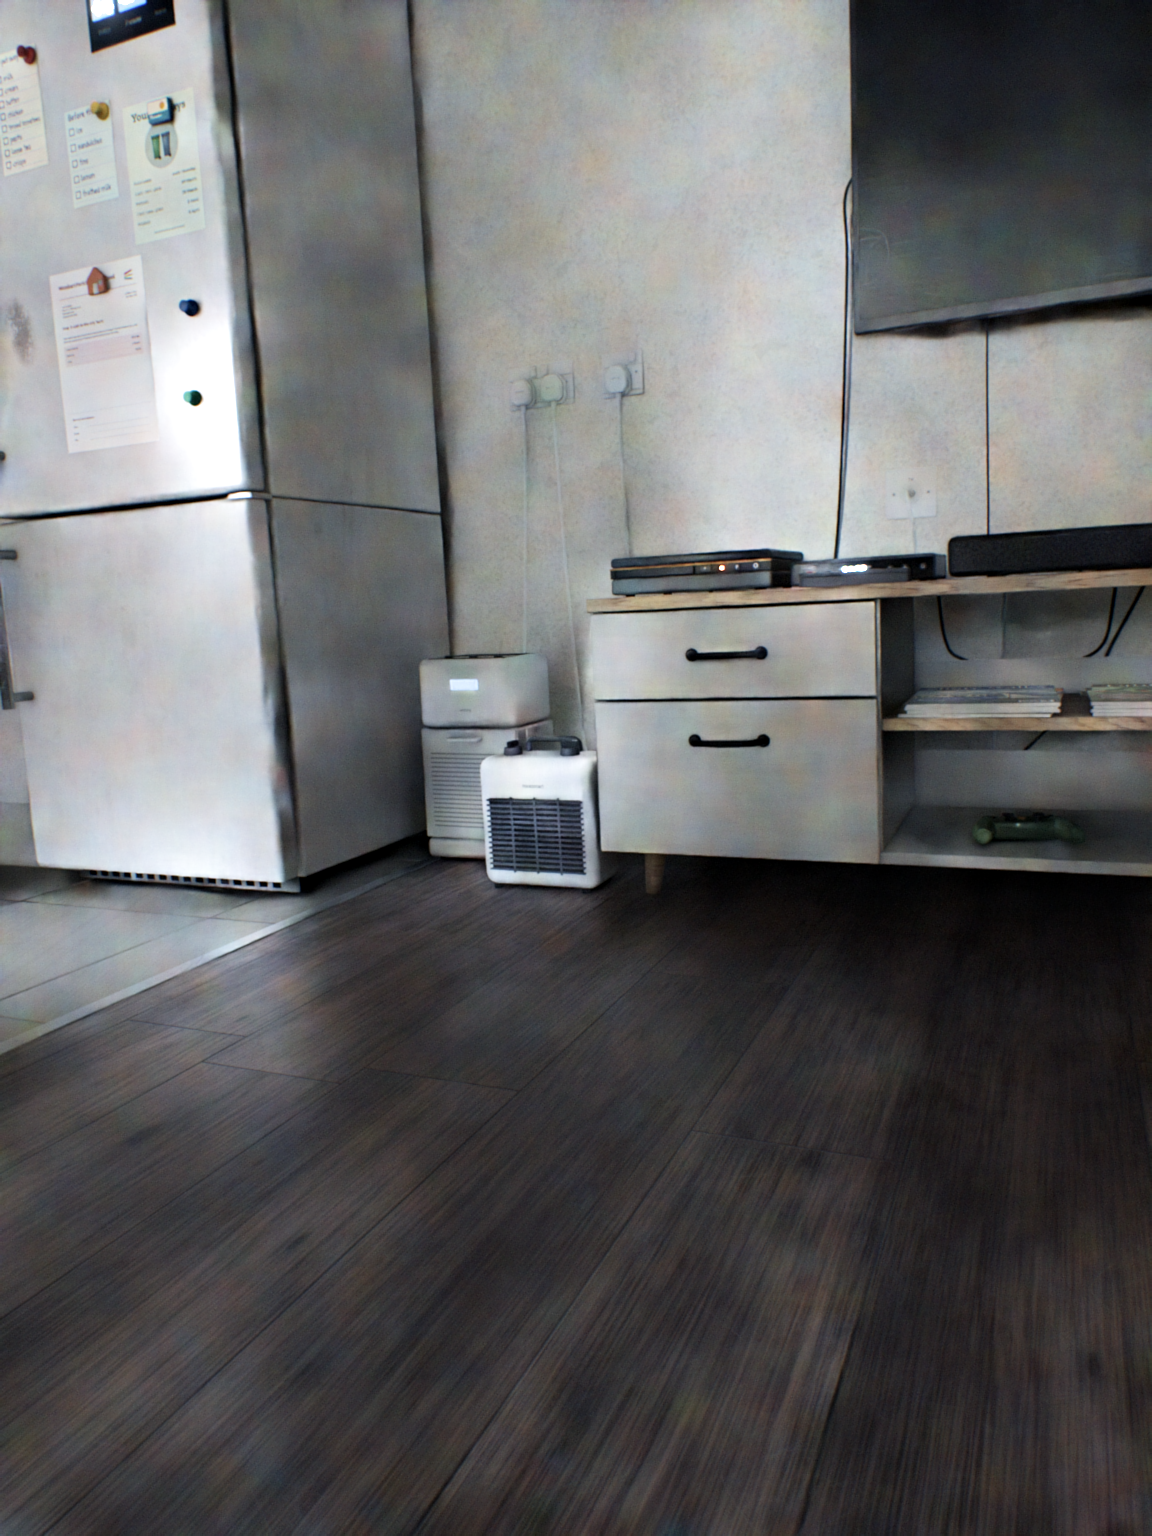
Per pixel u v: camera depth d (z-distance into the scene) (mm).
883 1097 1085
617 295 2188
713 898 1835
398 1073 1201
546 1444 658
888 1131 1016
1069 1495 602
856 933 1607
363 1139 1054
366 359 2110
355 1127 1079
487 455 2354
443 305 2344
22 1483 649
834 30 1958
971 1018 1270
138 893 2077
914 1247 835
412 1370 729
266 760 1876
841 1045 1214
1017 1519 588
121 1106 1154
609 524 2265
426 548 2314
